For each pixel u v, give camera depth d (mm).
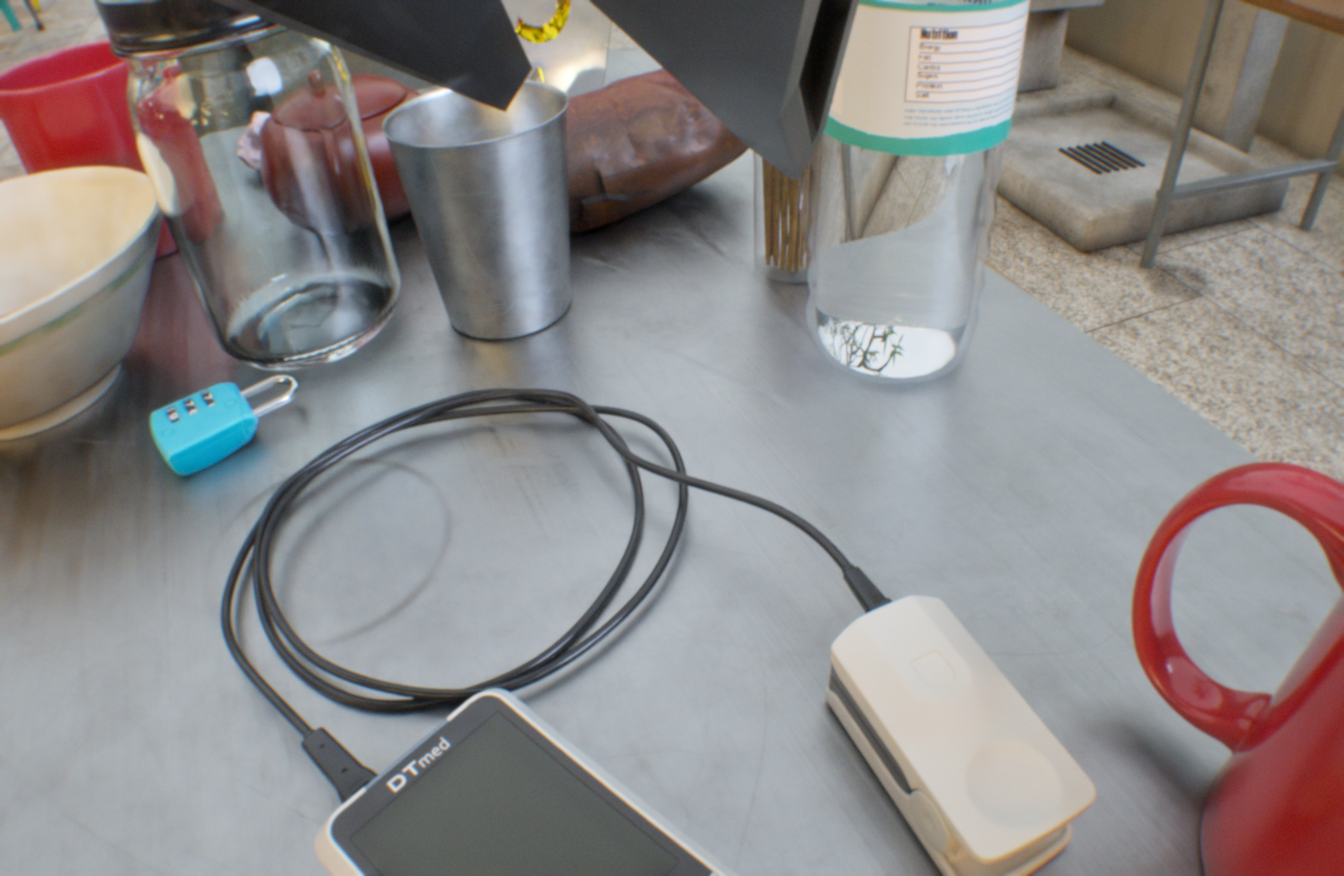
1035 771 181
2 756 216
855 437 302
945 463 290
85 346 303
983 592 248
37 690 232
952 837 178
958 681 195
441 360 348
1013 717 191
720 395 322
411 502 287
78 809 204
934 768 183
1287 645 226
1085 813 195
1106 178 1572
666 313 365
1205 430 296
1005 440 297
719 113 101
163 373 353
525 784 178
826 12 108
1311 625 230
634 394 325
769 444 301
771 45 67
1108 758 206
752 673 232
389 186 413
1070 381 320
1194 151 1666
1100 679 223
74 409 332
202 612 254
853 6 107
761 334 351
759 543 267
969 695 193
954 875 182
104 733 222
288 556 270
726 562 262
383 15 129
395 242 428
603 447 304
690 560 263
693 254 402
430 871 164
